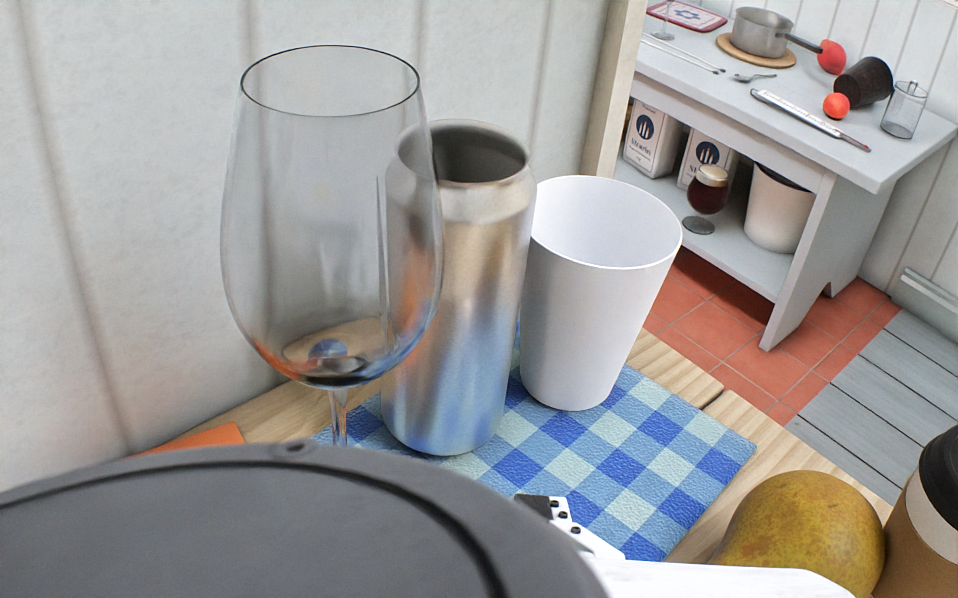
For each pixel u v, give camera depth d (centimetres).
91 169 31.2
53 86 28.1
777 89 165.4
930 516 31.0
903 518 32.9
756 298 189.9
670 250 41.6
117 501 5.5
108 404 38.3
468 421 40.3
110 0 27.9
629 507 40.9
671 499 41.5
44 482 6.0
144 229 34.7
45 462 37.2
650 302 41.1
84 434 38.2
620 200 44.3
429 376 38.1
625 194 44.0
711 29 189.4
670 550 39.0
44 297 32.7
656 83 170.4
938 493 30.5
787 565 32.1
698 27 189.3
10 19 25.5
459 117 44.9
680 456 43.9
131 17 28.9
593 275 38.0
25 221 30.2
